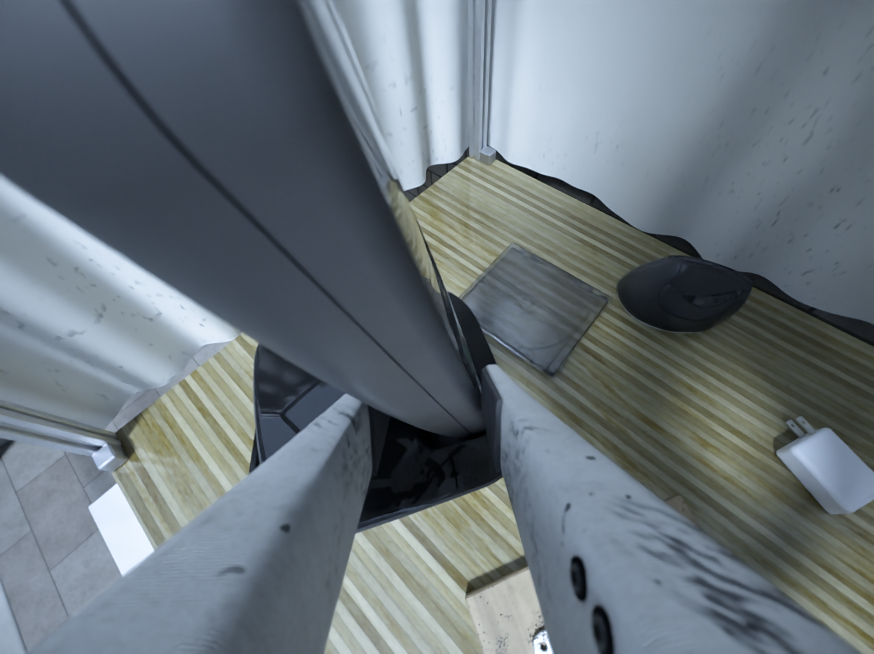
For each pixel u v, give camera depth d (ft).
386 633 0.962
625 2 1.161
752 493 1.074
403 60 1.354
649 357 1.304
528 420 0.206
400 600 0.995
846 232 1.158
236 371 1.372
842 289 1.262
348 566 1.042
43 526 3.532
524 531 0.188
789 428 1.157
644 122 1.334
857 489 0.994
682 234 1.552
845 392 1.203
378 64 1.334
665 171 1.365
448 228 1.674
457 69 1.560
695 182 1.349
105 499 1.180
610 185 1.611
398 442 0.399
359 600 1.001
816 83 0.988
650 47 1.197
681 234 1.555
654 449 1.150
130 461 1.227
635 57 1.248
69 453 3.876
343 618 0.983
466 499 1.110
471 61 1.529
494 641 0.899
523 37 1.407
